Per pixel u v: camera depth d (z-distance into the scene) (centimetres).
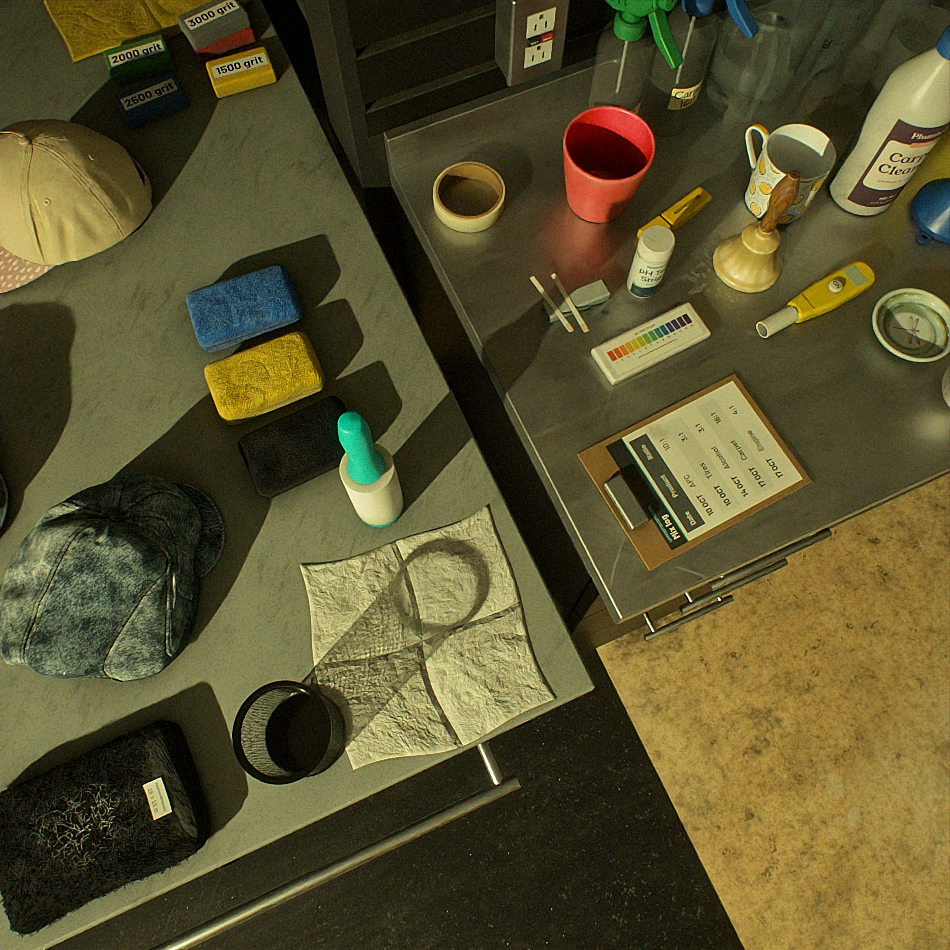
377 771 81.6
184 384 96.1
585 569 90.8
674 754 165.3
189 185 105.8
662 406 92.7
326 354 97.4
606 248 99.8
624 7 86.3
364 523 90.3
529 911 155.5
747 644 172.7
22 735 82.9
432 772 164.0
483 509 90.7
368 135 98.8
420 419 94.5
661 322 95.0
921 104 85.3
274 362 93.1
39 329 98.7
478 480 91.9
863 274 96.0
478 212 101.8
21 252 98.1
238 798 80.8
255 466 88.8
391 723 83.0
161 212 104.4
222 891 156.9
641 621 151.3
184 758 80.8
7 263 99.2
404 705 83.6
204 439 93.7
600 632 135.1
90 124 109.2
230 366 93.0
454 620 86.5
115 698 84.1
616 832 160.1
